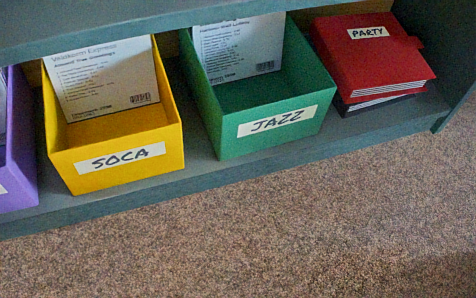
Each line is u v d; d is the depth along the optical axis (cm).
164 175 53.3
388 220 59.4
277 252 56.0
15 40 27.8
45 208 49.7
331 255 56.1
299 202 60.4
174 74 63.0
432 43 63.0
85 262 53.6
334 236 57.6
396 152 66.2
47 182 51.7
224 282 53.3
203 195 60.2
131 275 53.1
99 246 55.0
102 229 56.4
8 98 46.0
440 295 53.1
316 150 58.5
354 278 54.3
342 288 53.5
